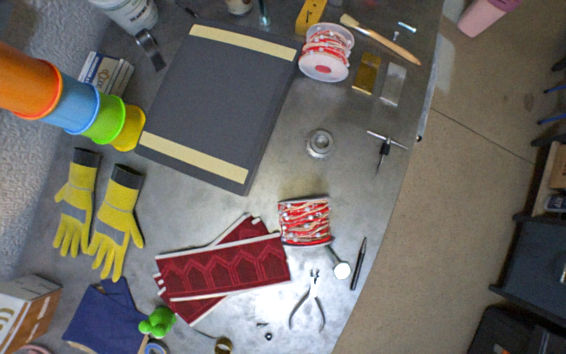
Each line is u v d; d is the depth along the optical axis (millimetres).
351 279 447
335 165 455
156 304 444
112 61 422
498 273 1334
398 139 457
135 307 443
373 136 457
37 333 421
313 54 375
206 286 430
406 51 449
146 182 453
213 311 444
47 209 450
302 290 446
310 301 445
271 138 456
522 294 1086
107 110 341
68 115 274
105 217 416
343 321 444
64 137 456
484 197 1353
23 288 405
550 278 1002
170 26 466
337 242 450
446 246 1342
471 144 1365
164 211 451
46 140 433
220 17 466
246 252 434
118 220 419
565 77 1386
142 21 430
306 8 430
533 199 1353
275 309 445
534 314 1323
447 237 1344
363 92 460
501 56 1390
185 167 400
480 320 1322
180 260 431
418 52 464
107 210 414
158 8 468
